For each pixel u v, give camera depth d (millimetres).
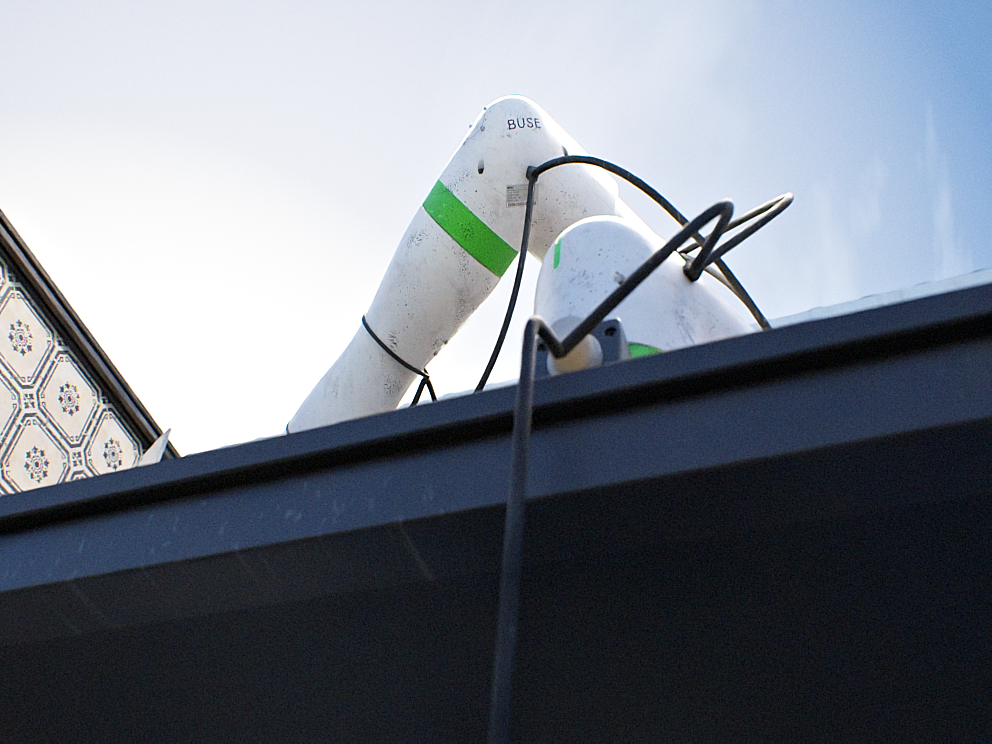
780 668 618
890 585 552
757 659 614
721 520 458
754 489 442
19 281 1457
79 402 1542
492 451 493
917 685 615
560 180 1058
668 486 446
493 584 590
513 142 1039
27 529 596
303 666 675
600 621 604
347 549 502
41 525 593
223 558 519
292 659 670
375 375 1096
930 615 566
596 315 524
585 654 630
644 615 595
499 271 1089
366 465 521
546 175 1050
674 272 691
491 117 1055
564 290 686
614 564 565
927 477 426
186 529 541
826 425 428
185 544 533
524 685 662
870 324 443
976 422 403
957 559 531
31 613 575
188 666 691
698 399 466
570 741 706
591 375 488
